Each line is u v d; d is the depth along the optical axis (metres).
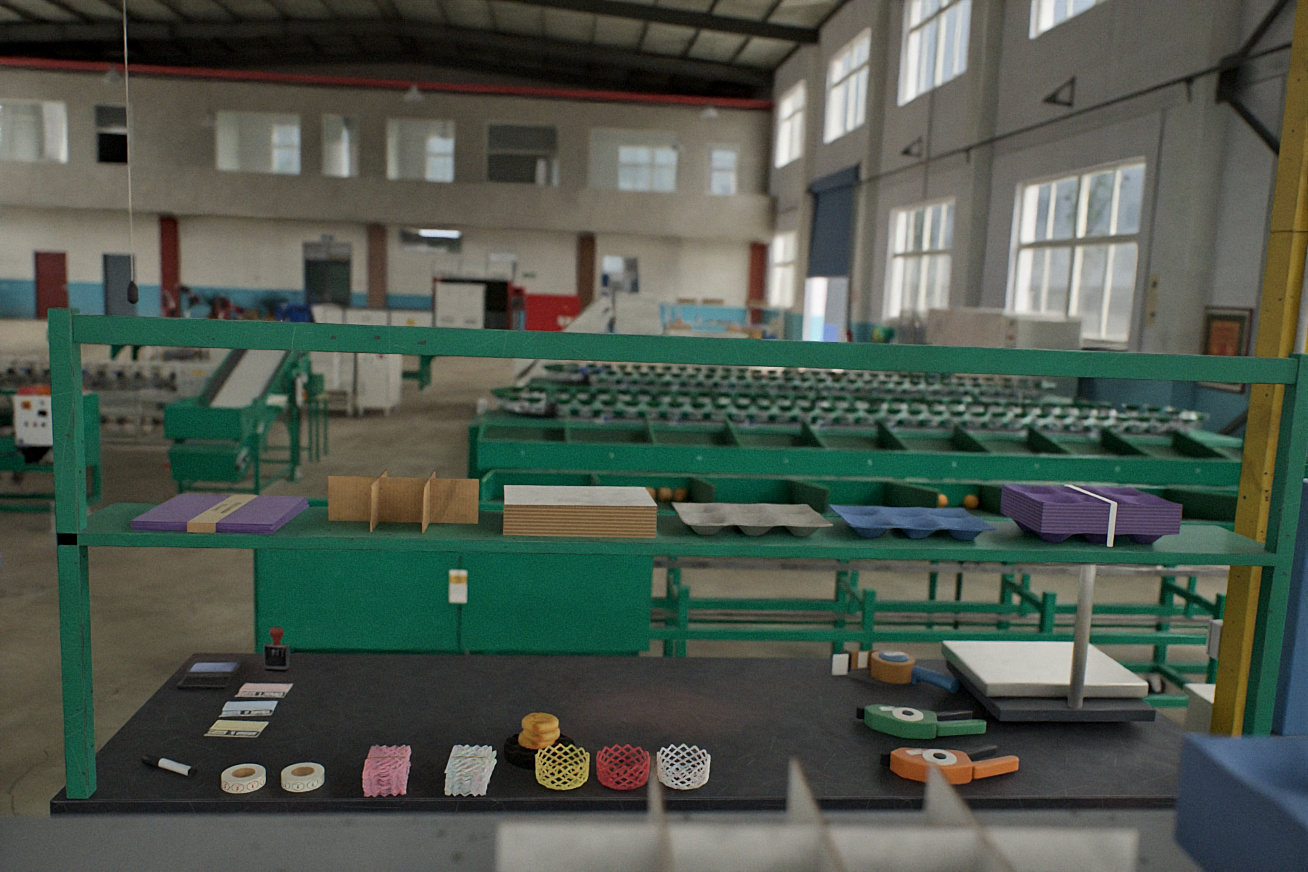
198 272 33.229
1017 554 2.077
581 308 34.324
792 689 2.677
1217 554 2.114
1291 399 2.091
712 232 32.913
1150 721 2.505
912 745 2.373
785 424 8.150
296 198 31.696
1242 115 10.302
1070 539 2.182
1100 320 13.484
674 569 4.584
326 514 2.134
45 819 0.803
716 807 2.096
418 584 4.242
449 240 38.298
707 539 2.054
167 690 2.510
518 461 6.962
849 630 4.450
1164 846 0.829
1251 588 2.434
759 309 34.833
